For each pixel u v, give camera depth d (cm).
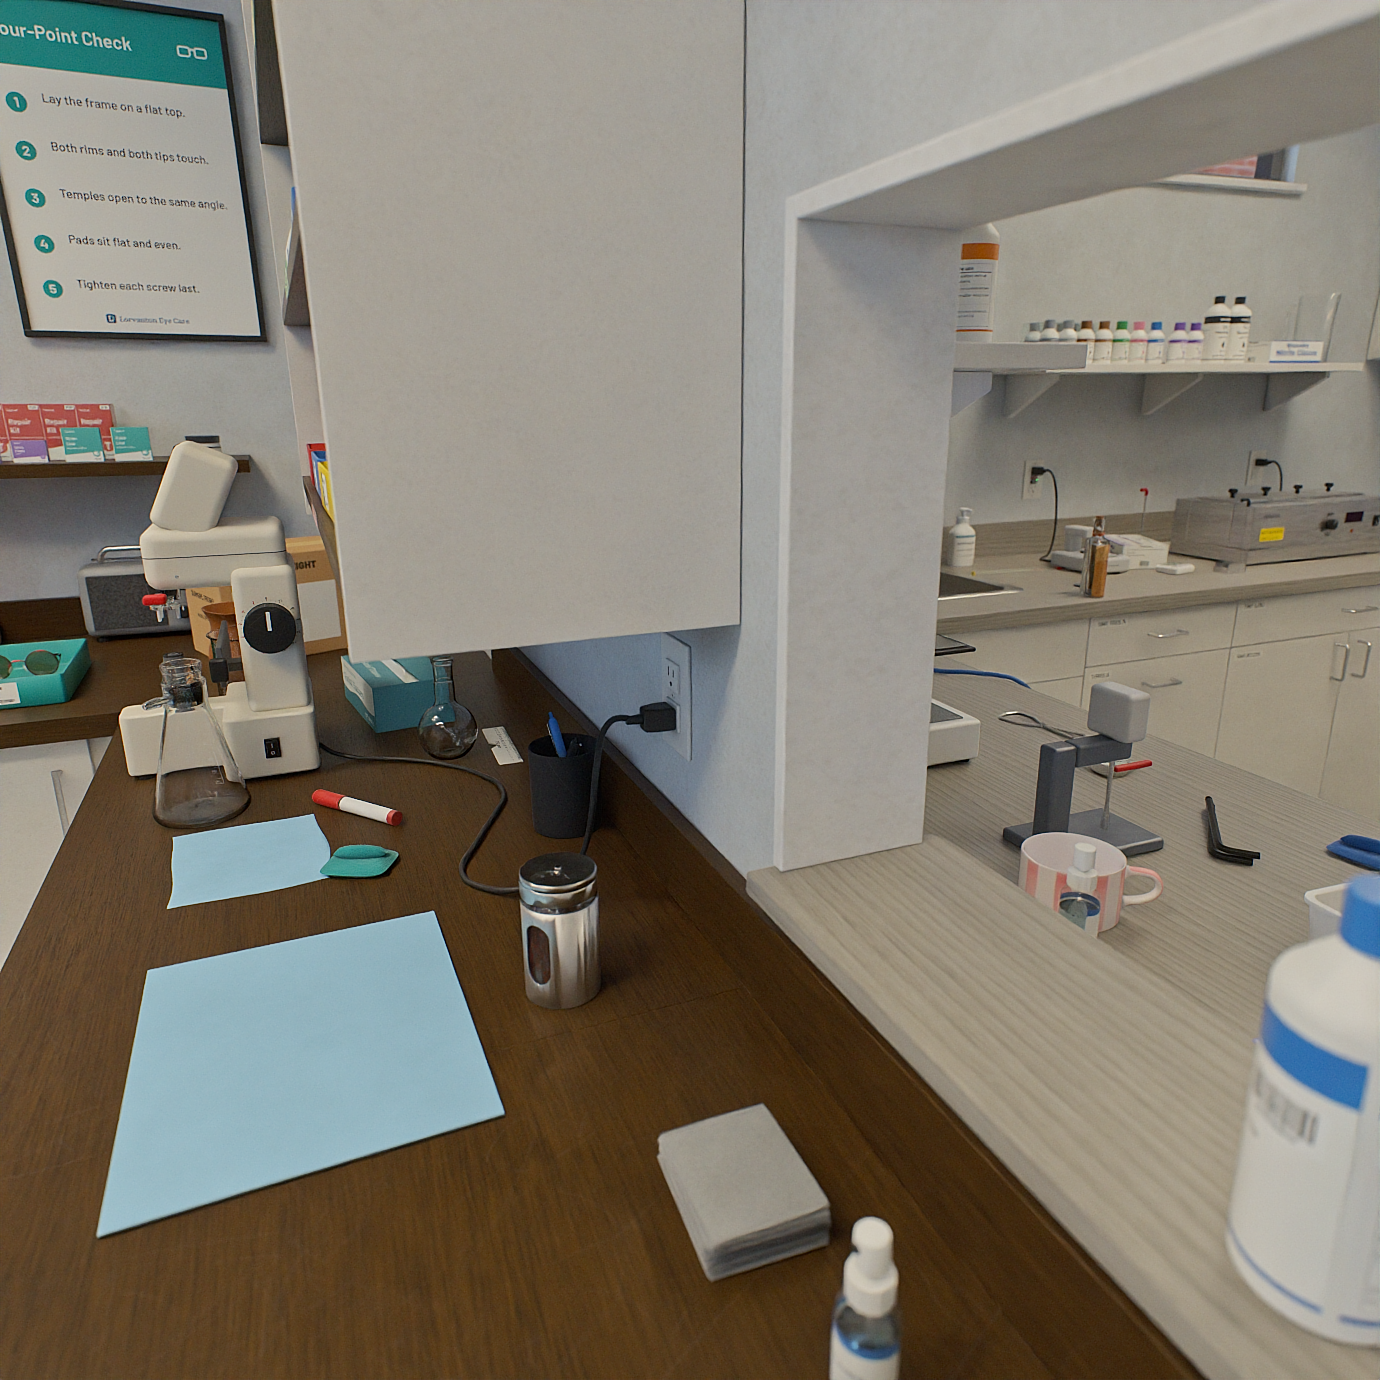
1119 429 300.6
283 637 122.5
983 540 289.3
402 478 66.0
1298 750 274.0
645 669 102.8
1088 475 300.6
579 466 70.5
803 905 71.2
